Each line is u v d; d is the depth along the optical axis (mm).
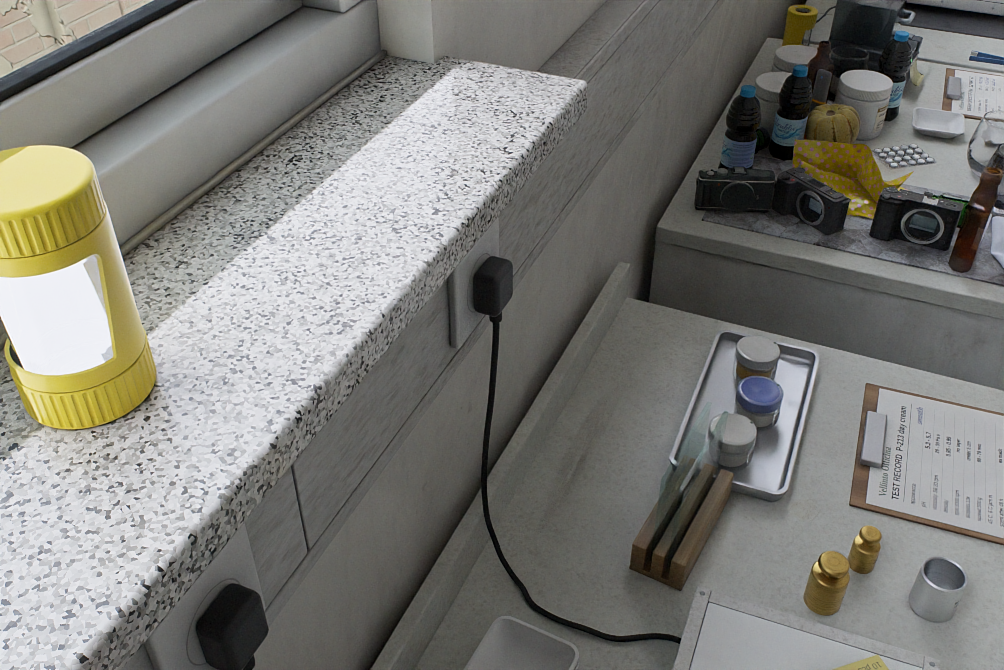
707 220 1609
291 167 637
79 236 400
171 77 609
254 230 578
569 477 1172
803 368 1320
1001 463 1182
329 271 546
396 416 753
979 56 2126
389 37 766
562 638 999
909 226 1560
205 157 608
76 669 355
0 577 384
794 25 2033
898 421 1239
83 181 397
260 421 452
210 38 633
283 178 626
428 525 1016
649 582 1053
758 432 1225
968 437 1216
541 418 1174
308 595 794
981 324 1481
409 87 730
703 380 1280
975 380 1540
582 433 1230
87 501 415
